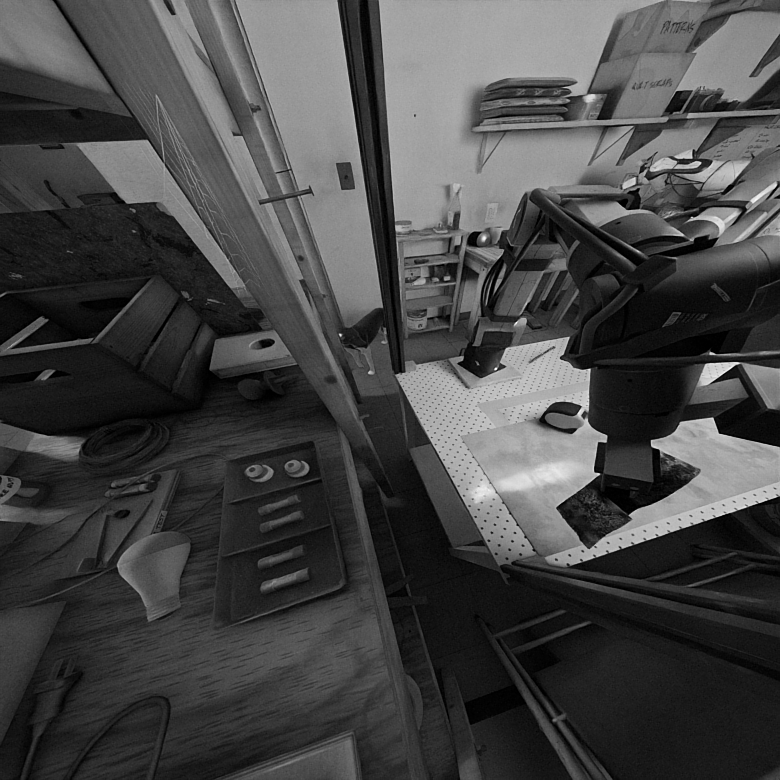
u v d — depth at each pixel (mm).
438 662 835
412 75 1078
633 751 387
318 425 454
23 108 145
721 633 99
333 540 321
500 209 1624
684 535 1069
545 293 2350
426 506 1190
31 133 528
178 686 239
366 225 1522
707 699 432
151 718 226
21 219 392
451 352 2036
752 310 121
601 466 199
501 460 485
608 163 1544
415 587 977
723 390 167
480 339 547
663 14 972
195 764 208
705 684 459
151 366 407
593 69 1189
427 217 1564
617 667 553
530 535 393
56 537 336
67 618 277
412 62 1049
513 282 409
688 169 1117
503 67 1118
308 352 300
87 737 220
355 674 240
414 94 1124
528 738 598
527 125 1115
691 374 153
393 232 373
